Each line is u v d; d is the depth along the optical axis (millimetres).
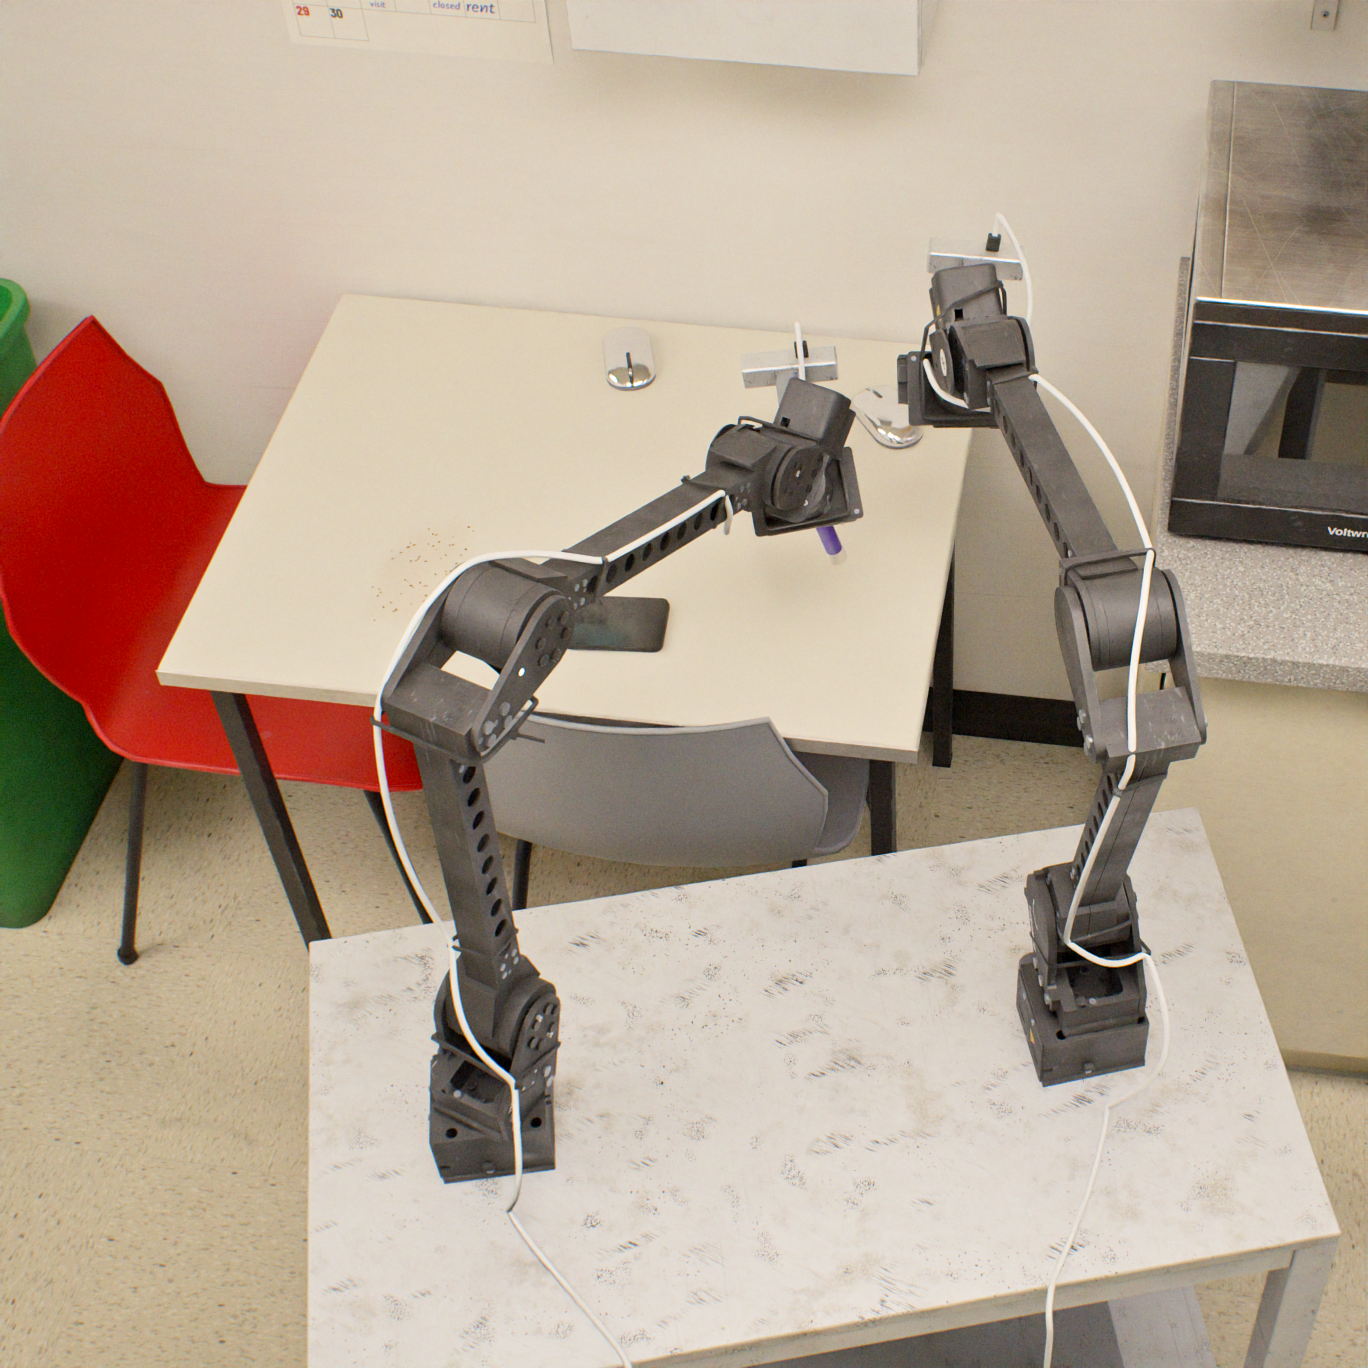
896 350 2608
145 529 2702
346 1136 1883
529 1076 1797
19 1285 2586
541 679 1575
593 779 2231
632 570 1709
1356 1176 2695
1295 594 2123
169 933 2925
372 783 2499
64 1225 2638
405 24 2384
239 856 3012
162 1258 2610
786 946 2019
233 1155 2703
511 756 2228
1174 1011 1974
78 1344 2537
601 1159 1870
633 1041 1949
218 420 2885
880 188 2468
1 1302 2571
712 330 2631
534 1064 1798
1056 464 1707
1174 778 2285
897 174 2450
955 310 1944
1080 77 2326
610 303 2646
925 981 1994
